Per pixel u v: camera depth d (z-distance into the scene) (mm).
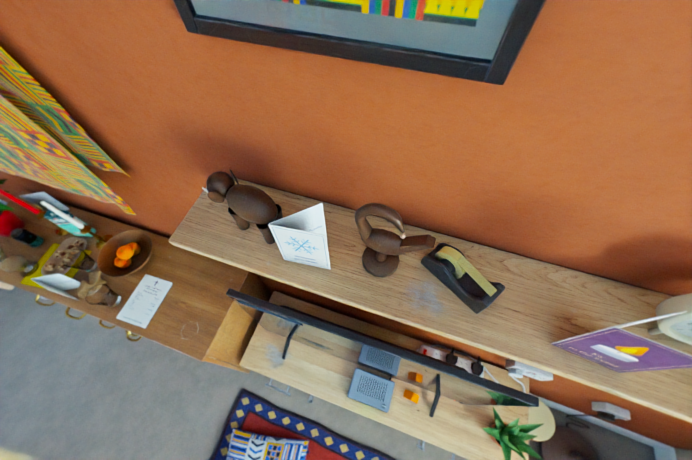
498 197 528
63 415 1809
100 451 1713
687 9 274
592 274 620
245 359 1456
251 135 615
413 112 443
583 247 562
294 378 1407
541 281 612
